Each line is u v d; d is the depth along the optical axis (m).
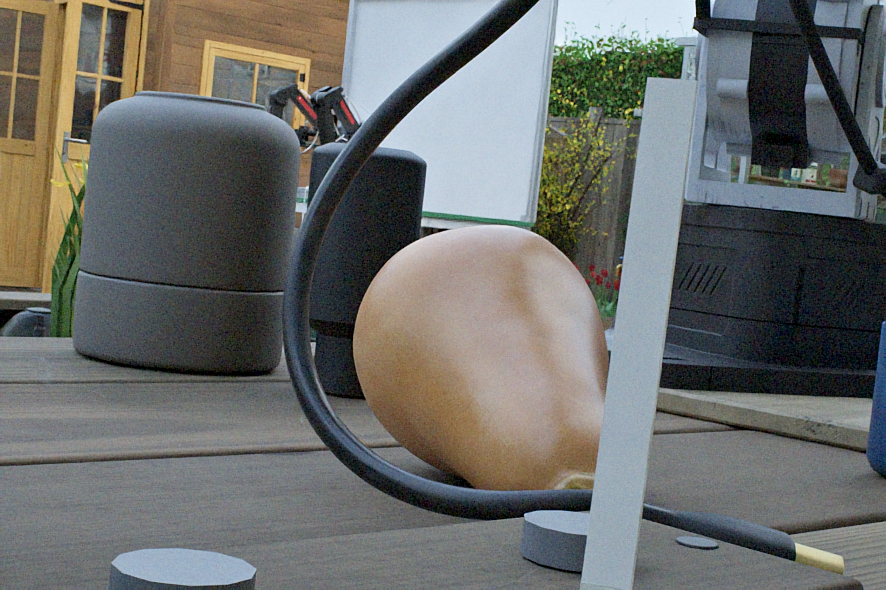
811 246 0.650
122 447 0.391
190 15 9.764
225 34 9.975
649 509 0.305
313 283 0.529
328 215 0.343
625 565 0.176
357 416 0.492
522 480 0.318
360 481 0.379
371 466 0.315
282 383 0.556
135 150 0.547
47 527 0.295
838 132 0.650
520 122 6.429
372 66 7.097
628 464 0.177
